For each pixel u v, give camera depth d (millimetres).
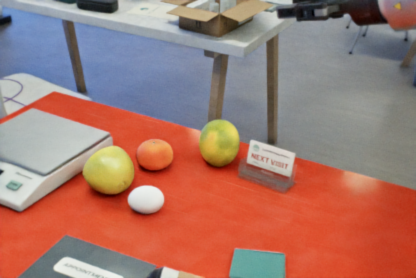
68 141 1174
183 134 1298
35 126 1224
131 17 2428
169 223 1033
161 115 3406
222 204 1082
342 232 1019
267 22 2403
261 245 987
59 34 4481
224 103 3548
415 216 1061
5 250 966
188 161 1204
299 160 1215
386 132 3279
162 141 1166
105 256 927
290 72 3951
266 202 1090
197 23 2273
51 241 987
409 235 1015
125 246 979
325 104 3558
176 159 1210
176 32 2288
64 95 1451
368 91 3722
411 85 3808
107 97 3590
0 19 4605
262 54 4210
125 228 1019
